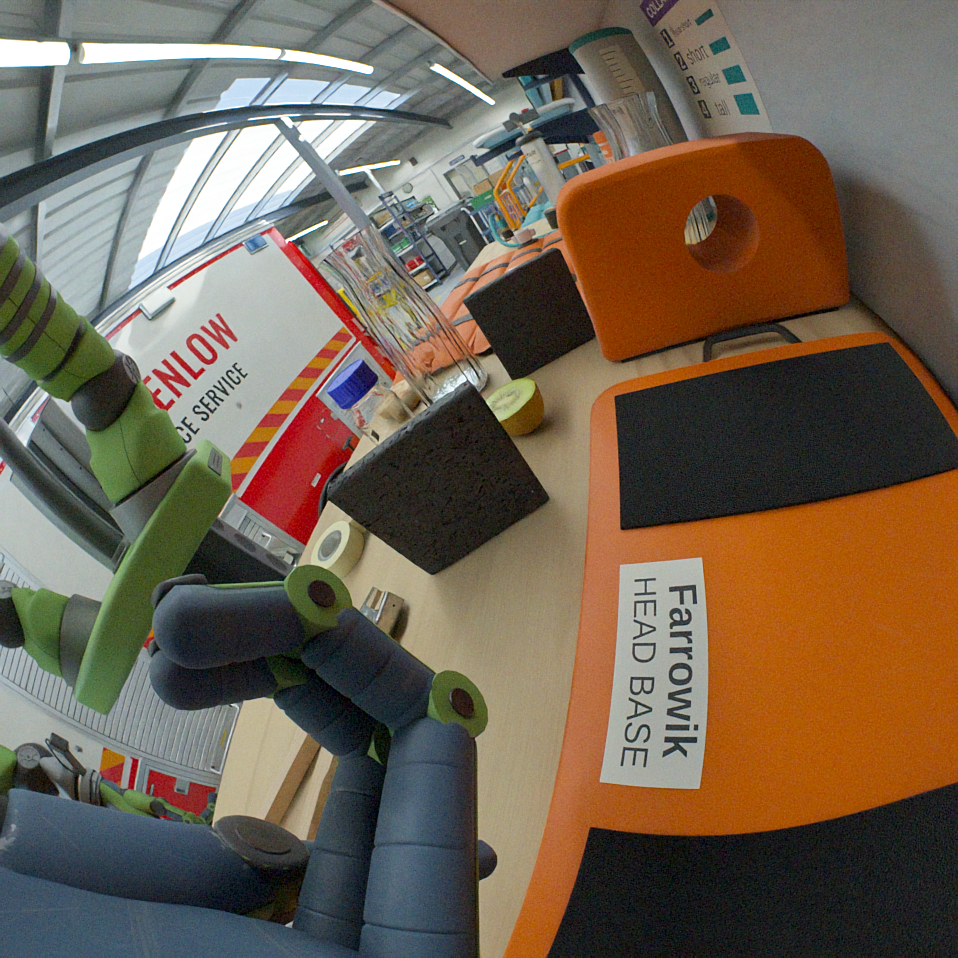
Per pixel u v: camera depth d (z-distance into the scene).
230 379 1.878
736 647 0.107
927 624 0.053
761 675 0.094
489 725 0.150
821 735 0.064
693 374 0.207
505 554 0.216
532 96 0.982
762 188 0.130
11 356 0.113
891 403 0.105
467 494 0.200
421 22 0.156
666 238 0.182
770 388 0.163
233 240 1.878
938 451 0.074
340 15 0.917
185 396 1.602
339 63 1.406
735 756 0.081
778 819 0.053
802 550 0.111
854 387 0.126
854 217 0.111
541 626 0.173
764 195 0.133
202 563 0.583
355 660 0.056
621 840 0.079
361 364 0.315
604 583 0.158
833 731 0.062
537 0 0.147
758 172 0.122
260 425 2.045
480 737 0.148
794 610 0.100
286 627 0.051
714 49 0.105
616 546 0.167
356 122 3.645
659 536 0.157
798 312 0.187
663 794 0.086
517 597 0.192
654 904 0.051
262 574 0.679
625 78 0.230
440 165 6.821
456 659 0.185
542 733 0.136
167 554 0.337
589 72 0.249
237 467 1.864
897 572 0.075
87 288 1.841
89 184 0.791
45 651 0.203
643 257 0.198
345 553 0.283
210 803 0.227
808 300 0.175
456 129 5.972
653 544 0.156
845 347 0.143
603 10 0.179
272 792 0.155
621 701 0.119
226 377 1.854
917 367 0.098
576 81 0.739
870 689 0.060
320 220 8.297
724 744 0.087
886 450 0.099
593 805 0.095
